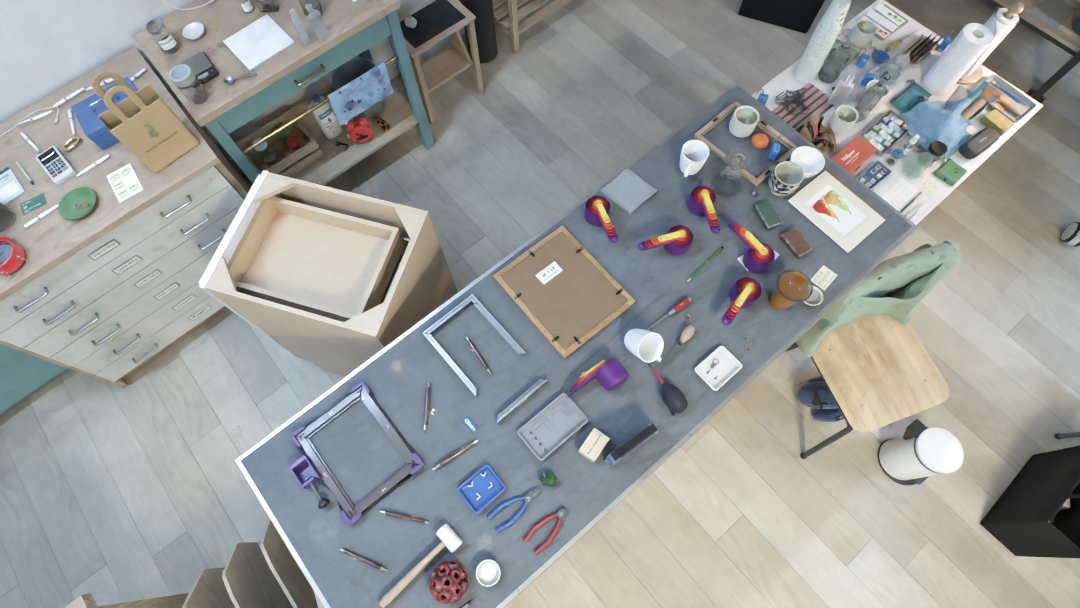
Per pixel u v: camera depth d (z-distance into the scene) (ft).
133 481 7.914
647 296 5.497
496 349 5.350
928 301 8.493
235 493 7.807
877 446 7.734
